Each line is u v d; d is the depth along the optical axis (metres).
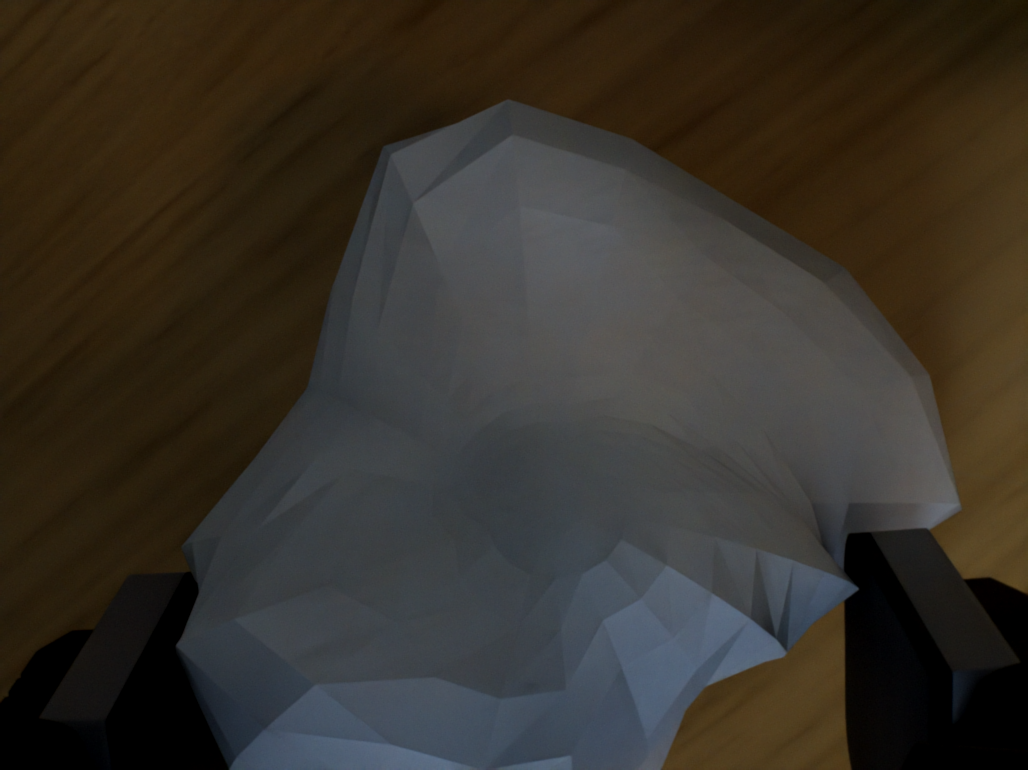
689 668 0.141
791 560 0.145
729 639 0.141
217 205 0.200
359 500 0.152
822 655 0.187
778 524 0.149
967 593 0.141
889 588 0.144
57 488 0.205
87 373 0.204
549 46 0.193
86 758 0.119
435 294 0.159
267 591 0.142
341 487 0.154
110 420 0.203
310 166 0.198
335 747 0.135
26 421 0.205
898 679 0.138
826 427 0.164
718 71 0.189
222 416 0.200
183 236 0.201
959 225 0.184
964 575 0.184
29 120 0.205
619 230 0.159
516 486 0.149
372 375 0.161
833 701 0.186
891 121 0.185
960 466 0.184
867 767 0.155
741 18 0.188
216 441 0.200
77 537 0.204
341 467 0.156
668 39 0.190
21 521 0.206
